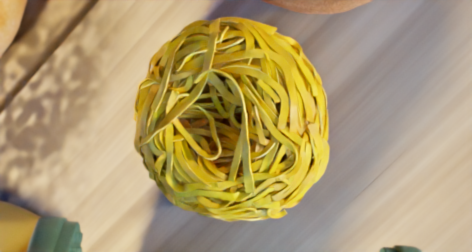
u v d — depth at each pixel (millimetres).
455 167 375
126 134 429
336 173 393
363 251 390
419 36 378
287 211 402
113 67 430
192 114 385
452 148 375
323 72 393
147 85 384
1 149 453
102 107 433
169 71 378
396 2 381
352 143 390
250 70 365
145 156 386
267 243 405
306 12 376
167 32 419
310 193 397
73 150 439
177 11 417
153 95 382
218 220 414
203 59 373
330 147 394
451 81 374
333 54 392
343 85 390
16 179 452
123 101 429
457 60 373
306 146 365
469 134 372
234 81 366
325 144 375
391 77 383
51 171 444
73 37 436
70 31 441
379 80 385
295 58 368
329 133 393
